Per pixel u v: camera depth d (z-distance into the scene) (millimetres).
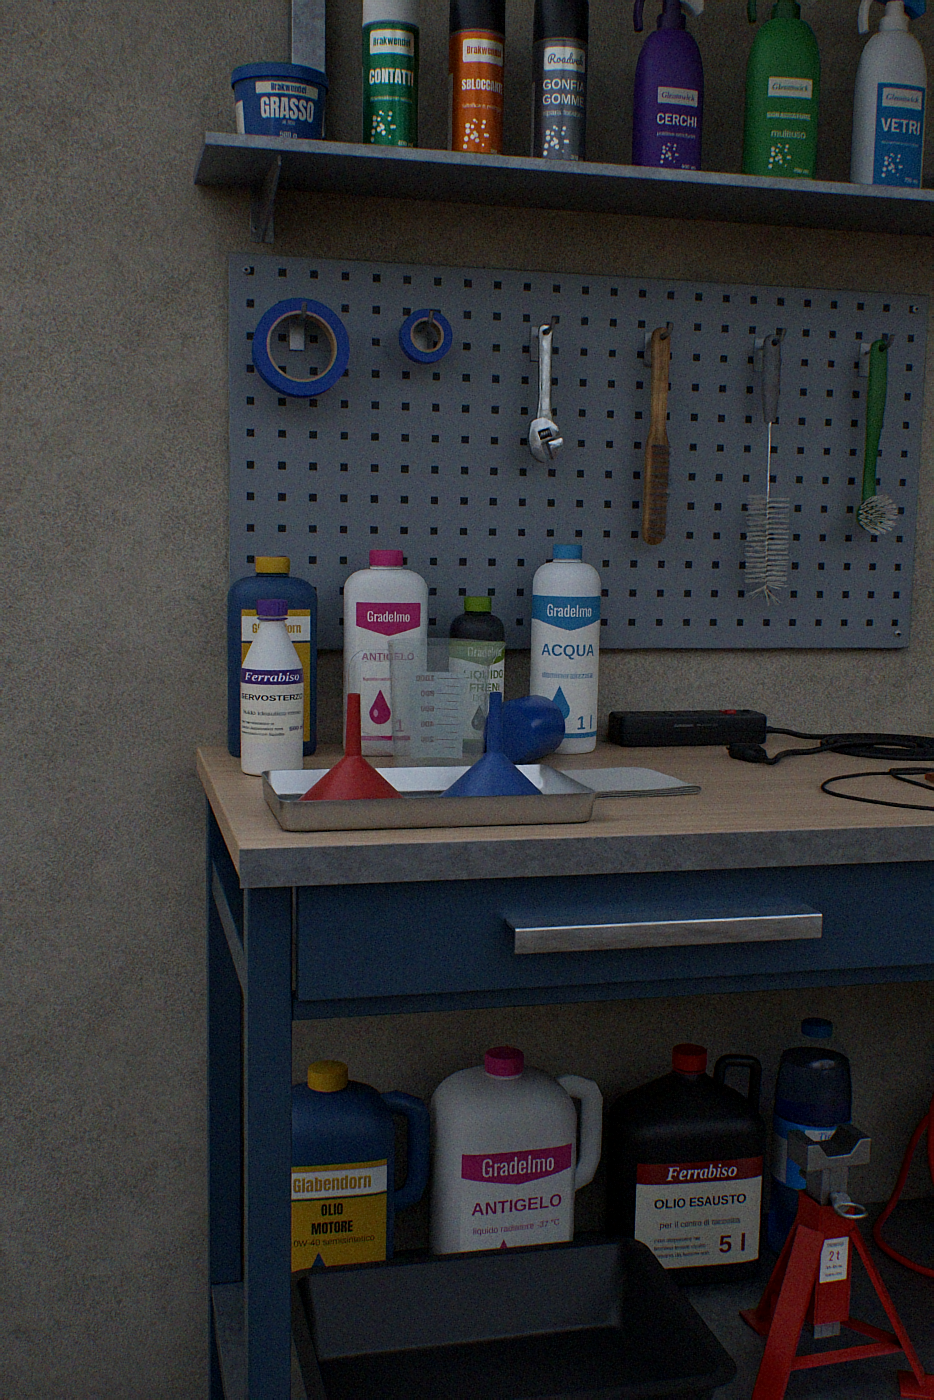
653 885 1398
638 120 1761
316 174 1689
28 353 1735
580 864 1360
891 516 1950
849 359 1965
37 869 1816
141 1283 1916
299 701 1638
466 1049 1981
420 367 1831
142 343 1764
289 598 1741
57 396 1749
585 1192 2052
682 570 1948
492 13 1683
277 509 1812
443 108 1812
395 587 1761
